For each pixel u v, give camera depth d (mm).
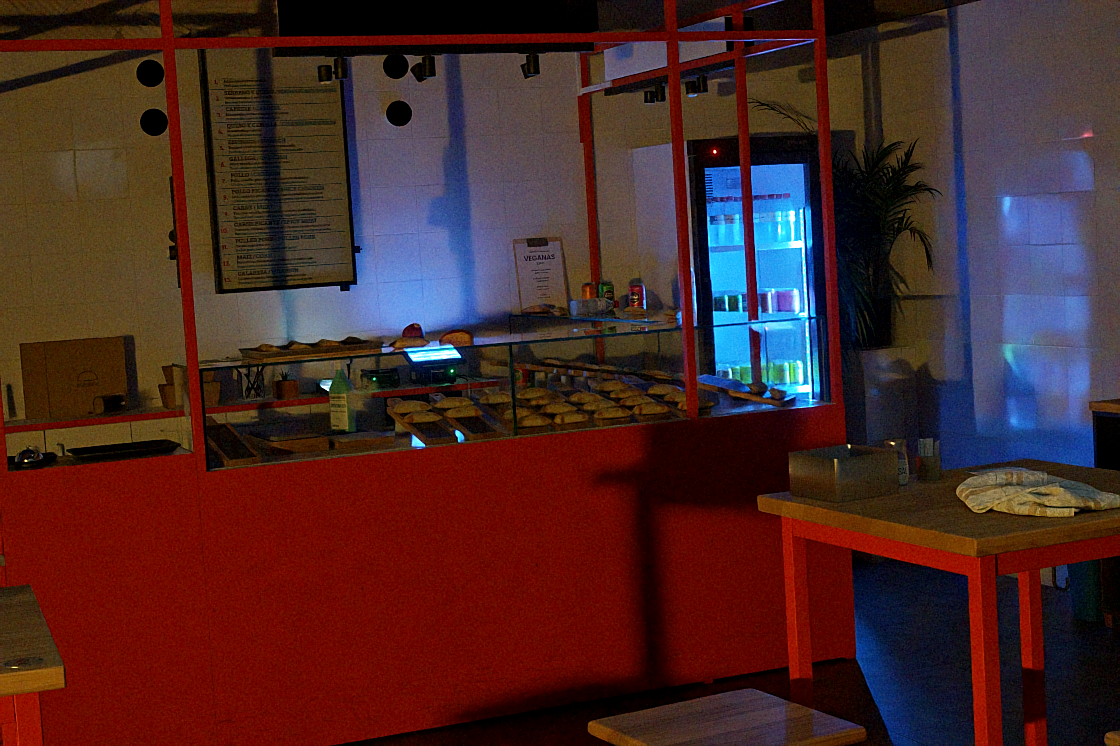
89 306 7045
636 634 5847
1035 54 6971
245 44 5251
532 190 7765
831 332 6097
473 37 5530
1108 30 6580
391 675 5519
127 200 7084
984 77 7277
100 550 5152
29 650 2216
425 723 5571
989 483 2873
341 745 5489
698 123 8068
